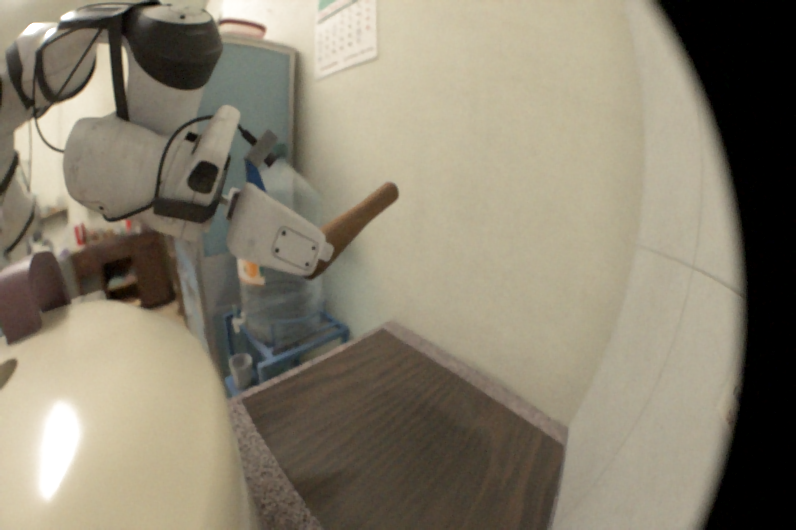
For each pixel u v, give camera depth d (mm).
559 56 175
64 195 1702
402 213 614
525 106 285
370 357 562
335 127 722
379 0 425
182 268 1273
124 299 2388
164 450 71
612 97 118
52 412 53
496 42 269
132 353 95
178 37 125
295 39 740
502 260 425
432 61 405
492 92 329
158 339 115
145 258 2336
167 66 139
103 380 75
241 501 106
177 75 152
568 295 311
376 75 540
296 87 820
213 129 161
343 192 772
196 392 104
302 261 205
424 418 406
